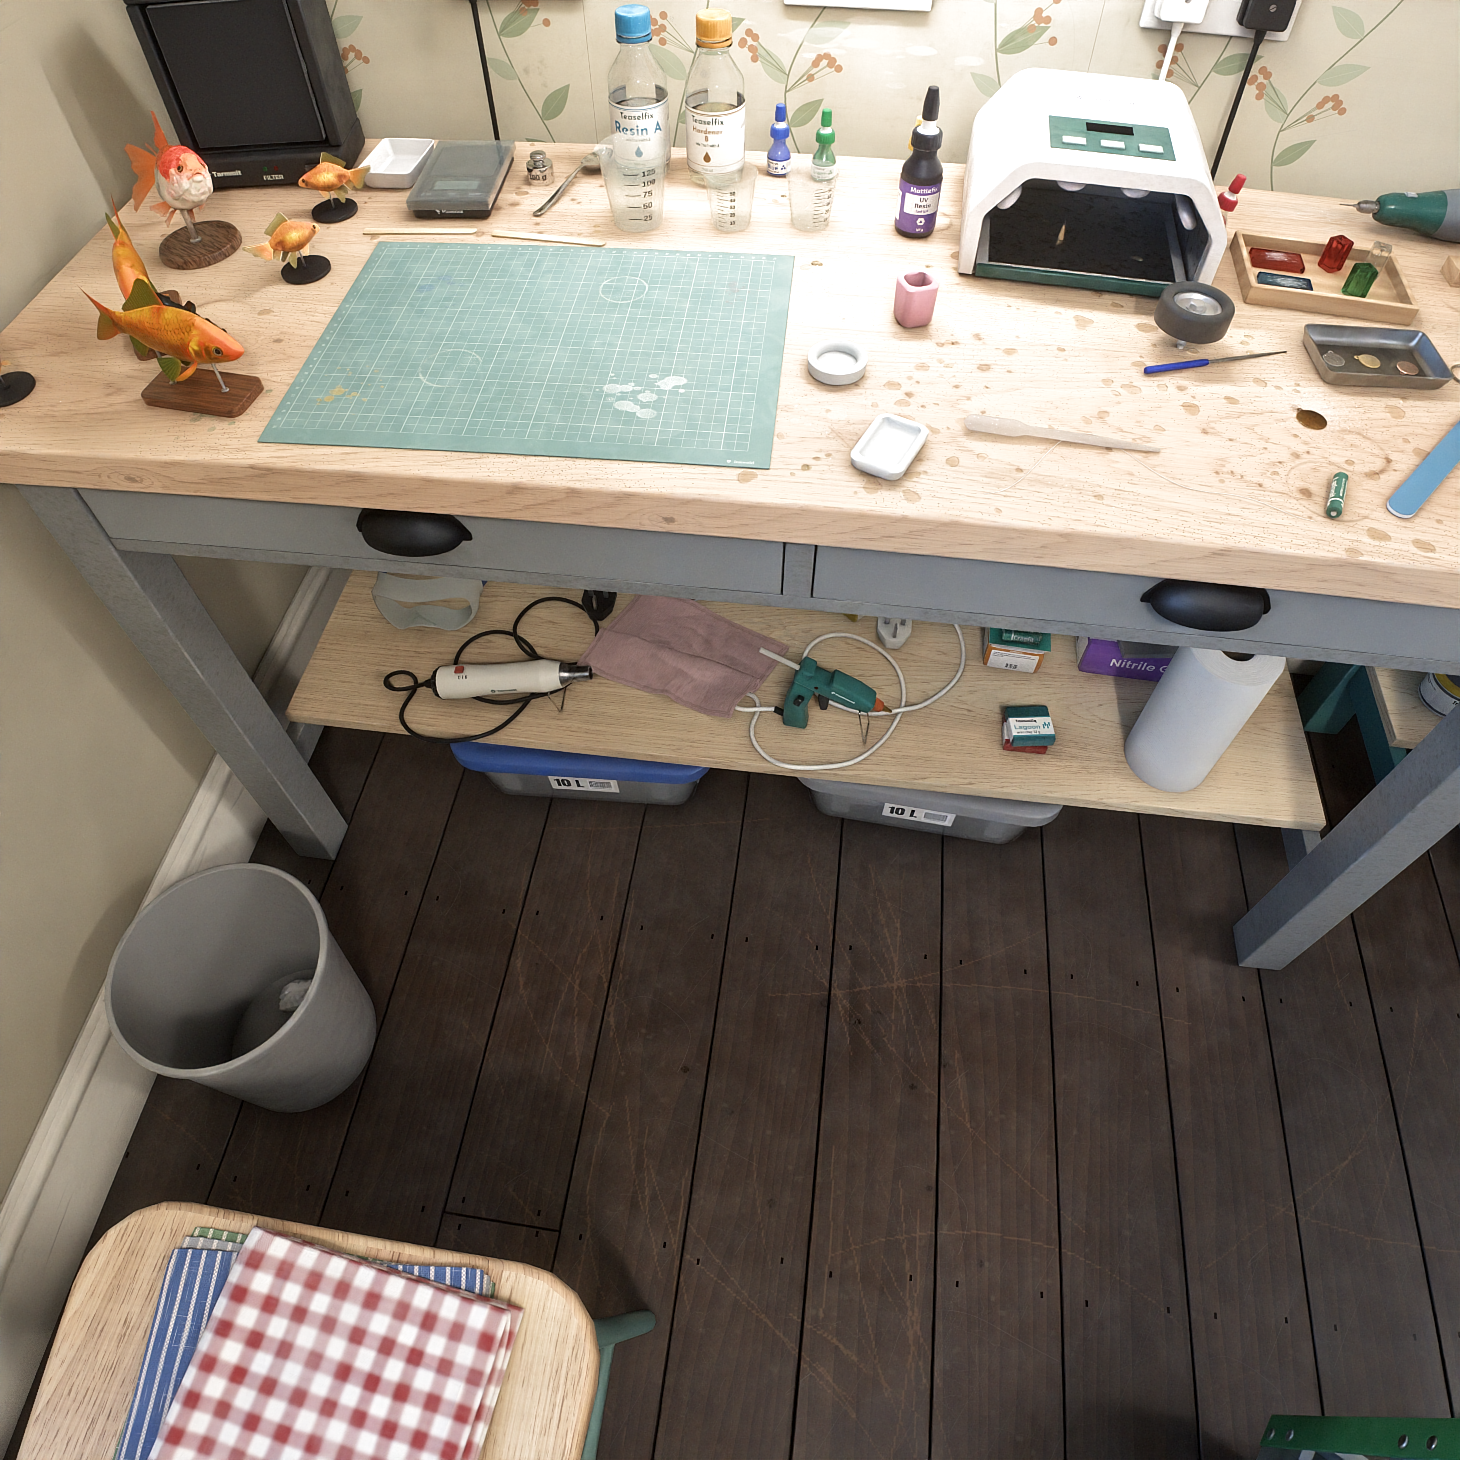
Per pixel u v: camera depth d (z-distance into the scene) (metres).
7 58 0.857
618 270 0.872
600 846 1.436
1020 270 0.844
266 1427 0.645
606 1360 0.912
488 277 0.869
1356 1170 1.157
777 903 1.380
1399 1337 1.049
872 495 0.697
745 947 1.343
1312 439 0.732
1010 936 1.347
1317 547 0.665
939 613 0.827
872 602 0.828
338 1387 0.660
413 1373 0.666
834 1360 1.057
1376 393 0.767
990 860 1.415
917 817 1.398
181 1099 1.226
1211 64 0.922
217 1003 1.233
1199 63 0.923
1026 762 1.274
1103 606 0.793
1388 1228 1.117
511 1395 0.669
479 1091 1.233
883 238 0.903
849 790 1.332
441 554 0.850
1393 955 1.317
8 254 0.898
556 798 1.484
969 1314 1.081
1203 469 0.712
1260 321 0.825
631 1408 1.032
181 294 0.870
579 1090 1.234
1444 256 0.895
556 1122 1.211
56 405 0.778
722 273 0.867
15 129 0.881
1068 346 0.802
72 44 0.932
